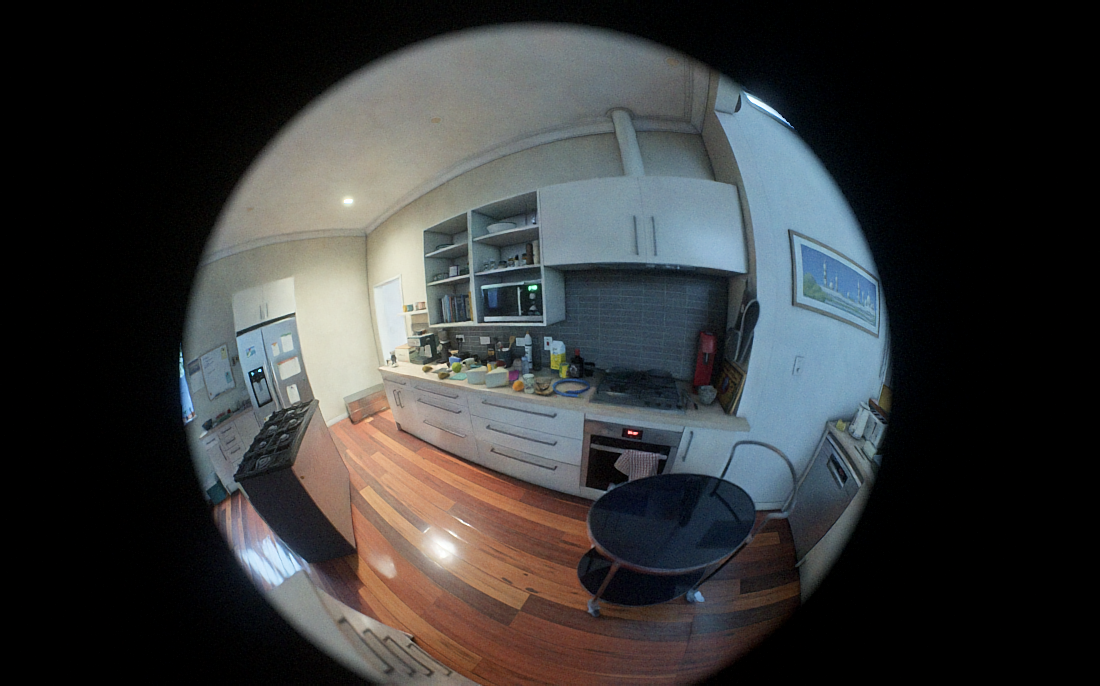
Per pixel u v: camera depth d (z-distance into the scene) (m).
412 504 1.561
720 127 0.431
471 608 0.784
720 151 0.614
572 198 1.130
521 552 1.213
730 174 0.650
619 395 1.405
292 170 0.504
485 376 1.635
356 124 0.510
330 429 2.557
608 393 1.449
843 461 0.359
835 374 0.557
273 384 1.451
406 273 2.516
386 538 1.176
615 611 0.727
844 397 0.510
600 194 1.052
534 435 1.594
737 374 1.013
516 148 1.409
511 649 0.533
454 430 2.017
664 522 0.677
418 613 0.671
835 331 0.507
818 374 0.656
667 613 0.611
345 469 1.672
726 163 0.627
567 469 1.568
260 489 0.489
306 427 1.048
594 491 1.530
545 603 0.841
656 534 0.634
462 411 1.865
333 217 1.771
